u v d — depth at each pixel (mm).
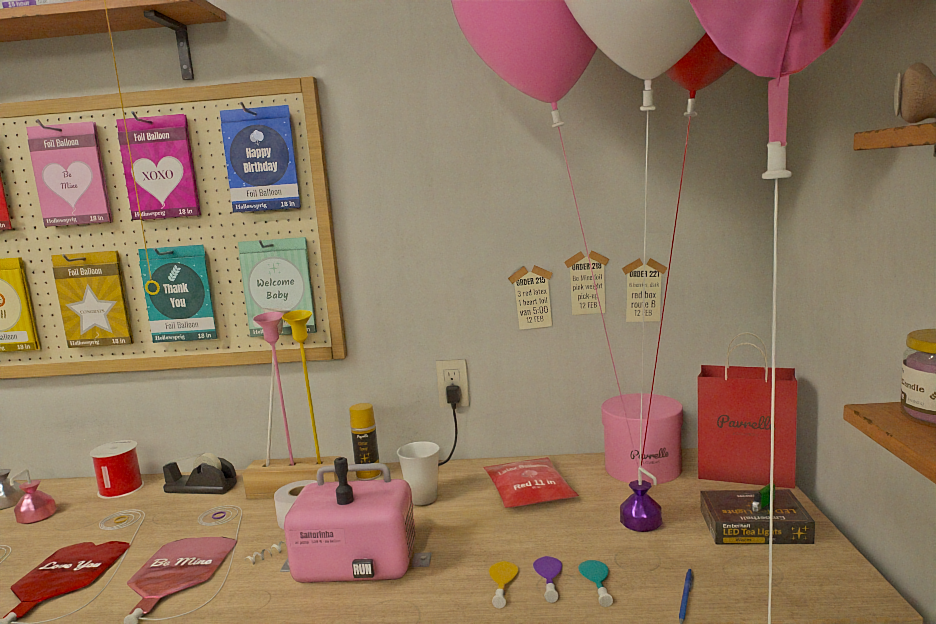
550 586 1041
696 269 1488
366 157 1479
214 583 1147
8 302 1537
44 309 1564
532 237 1494
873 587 1006
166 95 1448
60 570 1213
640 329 1521
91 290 1520
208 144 1467
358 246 1519
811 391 1337
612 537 1196
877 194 1057
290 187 1450
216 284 1529
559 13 1042
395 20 1419
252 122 1427
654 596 1023
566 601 1027
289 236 1498
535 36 1061
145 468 1658
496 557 1161
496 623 989
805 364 1356
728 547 1138
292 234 1497
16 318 1544
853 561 1073
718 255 1479
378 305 1544
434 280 1525
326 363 1578
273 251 1481
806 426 1370
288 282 1492
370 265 1526
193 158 1475
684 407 1552
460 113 1450
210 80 1464
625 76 1416
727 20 501
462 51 1424
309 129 1445
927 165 929
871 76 1054
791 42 500
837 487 1252
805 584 1025
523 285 1513
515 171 1467
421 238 1508
